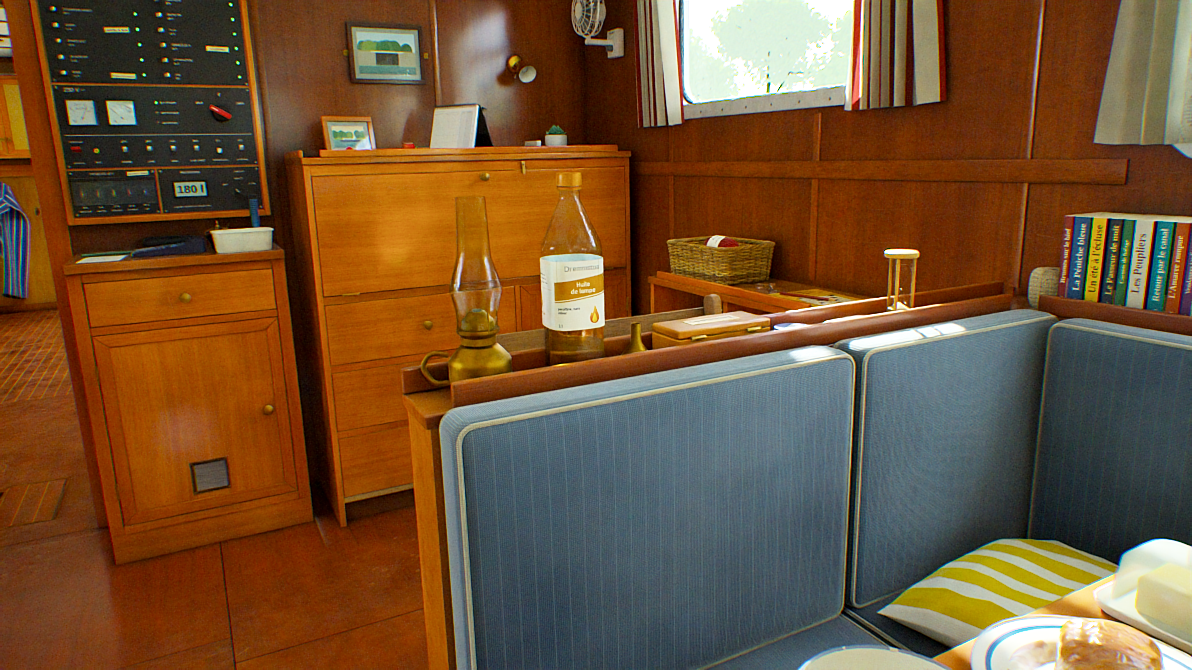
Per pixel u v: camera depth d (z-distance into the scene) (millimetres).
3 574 2284
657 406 980
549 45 3006
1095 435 1259
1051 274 1427
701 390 1012
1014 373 1319
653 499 1000
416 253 2483
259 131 2512
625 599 1007
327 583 2194
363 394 2484
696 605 1070
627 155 2768
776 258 2229
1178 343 1148
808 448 1118
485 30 2879
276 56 2568
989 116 1597
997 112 1580
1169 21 1260
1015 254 1580
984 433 1307
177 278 2257
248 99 2487
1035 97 1504
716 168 2414
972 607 1099
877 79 1779
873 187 1886
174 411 2321
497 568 912
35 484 2931
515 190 2603
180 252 2307
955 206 1693
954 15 1638
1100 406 1246
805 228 2110
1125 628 634
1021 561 1179
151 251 2268
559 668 978
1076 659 606
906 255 1312
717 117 2388
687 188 2575
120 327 2212
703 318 1185
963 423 1276
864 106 1810
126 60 2316
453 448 875
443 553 969
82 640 1956
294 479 2520
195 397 2341
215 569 2284
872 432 1180
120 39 2300
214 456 2396
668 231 2708
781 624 1160
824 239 2052
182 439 2345
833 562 1191
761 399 1059
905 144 1788
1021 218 1559
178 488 2364
